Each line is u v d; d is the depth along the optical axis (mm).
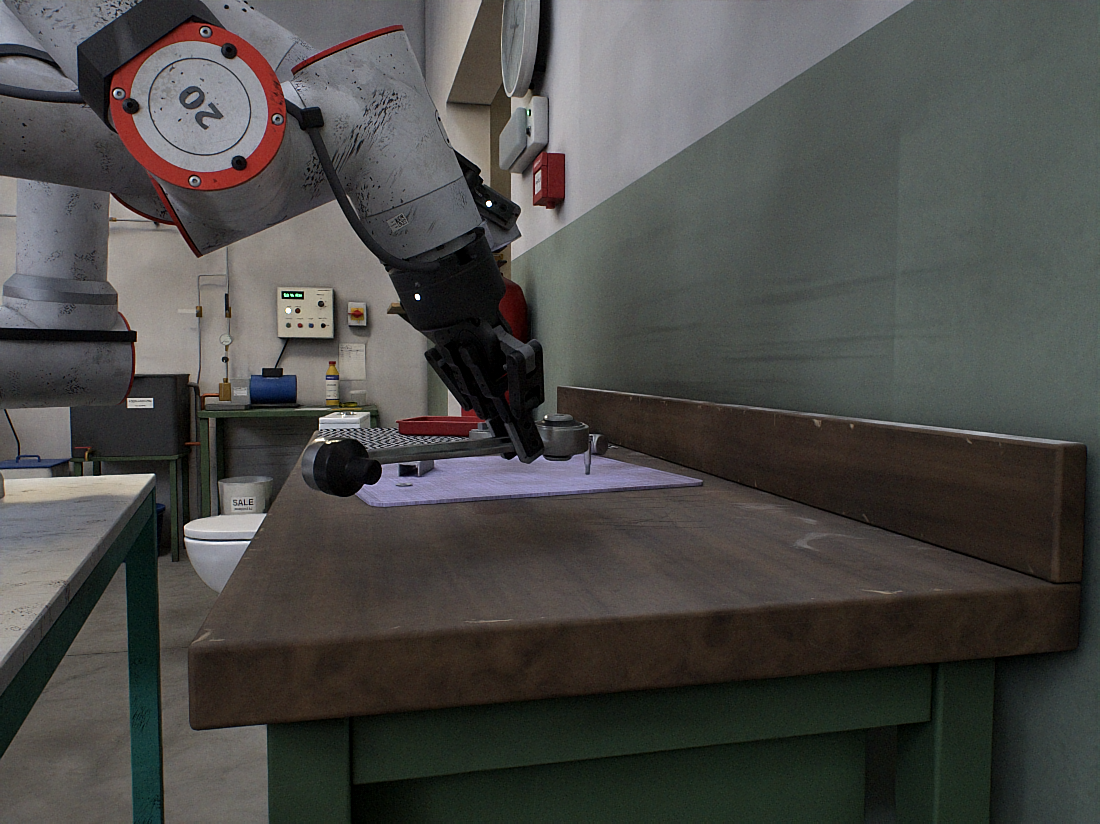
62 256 916
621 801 495
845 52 718
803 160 787
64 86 608
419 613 416
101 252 952
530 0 1729
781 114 826
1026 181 527
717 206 973
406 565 515
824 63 750
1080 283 488
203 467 4141
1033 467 486
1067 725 501
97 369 951
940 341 606
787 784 519
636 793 497
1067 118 496
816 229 766
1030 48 522
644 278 1221
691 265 1050
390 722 425
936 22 606
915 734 515
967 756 501
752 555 543
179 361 4587
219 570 2791
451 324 583
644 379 1226
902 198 646
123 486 982
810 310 778
